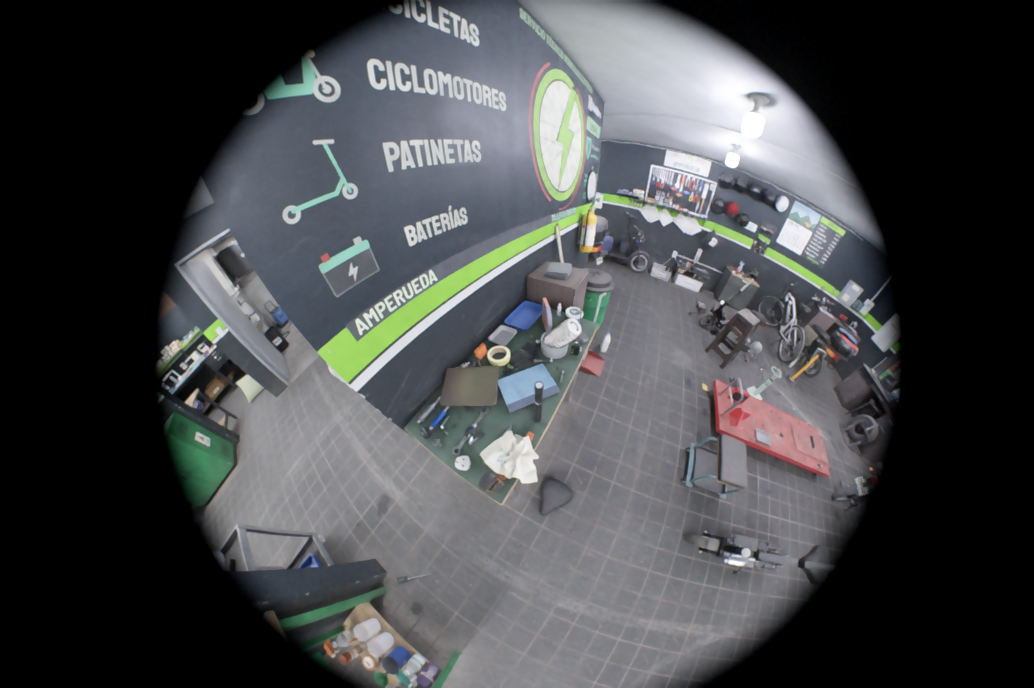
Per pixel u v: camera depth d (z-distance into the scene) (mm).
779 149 565
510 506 1170
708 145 1290
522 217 898
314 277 293
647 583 733
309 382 1846
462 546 972
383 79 166
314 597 290
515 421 731
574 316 1027
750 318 1472
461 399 748
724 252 2582
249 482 855
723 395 1462
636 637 490
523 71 397
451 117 356
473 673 373
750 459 1143
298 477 1075
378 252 413
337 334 389
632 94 786
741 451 927
